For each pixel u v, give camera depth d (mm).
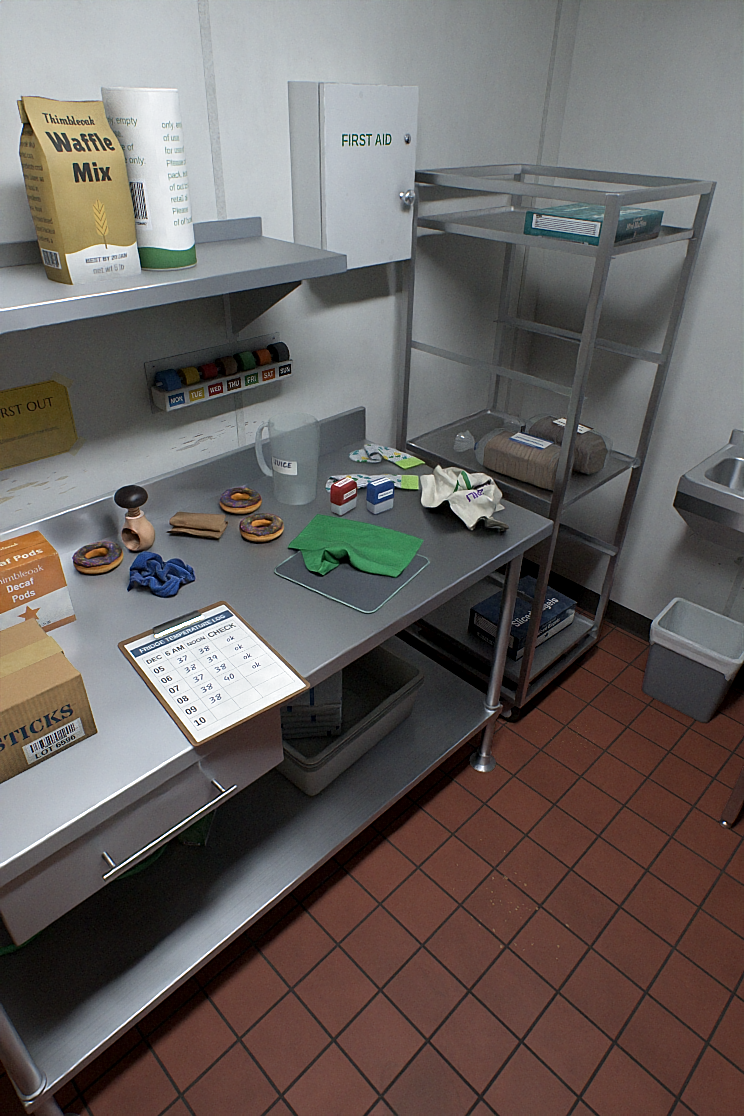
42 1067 1297
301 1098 1479
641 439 2130
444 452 2202
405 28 1684
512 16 1912
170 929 1516
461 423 2400
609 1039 1586
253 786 1834
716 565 2447
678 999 1661
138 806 1095
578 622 2543
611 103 2124
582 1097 1493
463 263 2180
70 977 1429
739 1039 1593
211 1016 1606
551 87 2141
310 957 1721
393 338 2092
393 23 1655
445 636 2446
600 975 1702
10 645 1115
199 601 1436
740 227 2006
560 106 2206
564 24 2069
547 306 2532
